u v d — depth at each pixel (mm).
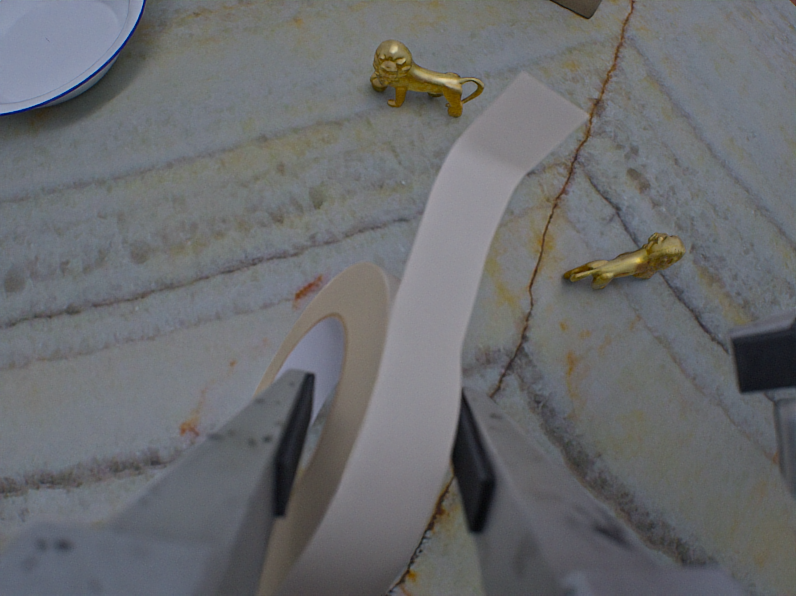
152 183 306
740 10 425
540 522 54
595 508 58
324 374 150
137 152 310
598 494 294
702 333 330
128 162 308
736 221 358
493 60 363
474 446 78
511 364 307
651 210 349
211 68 332
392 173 329
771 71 409
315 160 324
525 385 305
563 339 316
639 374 317
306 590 75
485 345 308
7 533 246
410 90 326
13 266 282
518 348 311
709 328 332
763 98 398
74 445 264
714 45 405
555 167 346
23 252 285
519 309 317
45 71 313
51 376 271
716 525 299
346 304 119
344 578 76
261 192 314
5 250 284
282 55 341
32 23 321
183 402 278
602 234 338
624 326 324
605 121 363
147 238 298
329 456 82
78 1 330
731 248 351
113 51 280
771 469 313
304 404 84
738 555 295
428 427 84
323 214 316
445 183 108
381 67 300
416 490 80
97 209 298
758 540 299
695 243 348
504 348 309
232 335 290
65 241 290
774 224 364
